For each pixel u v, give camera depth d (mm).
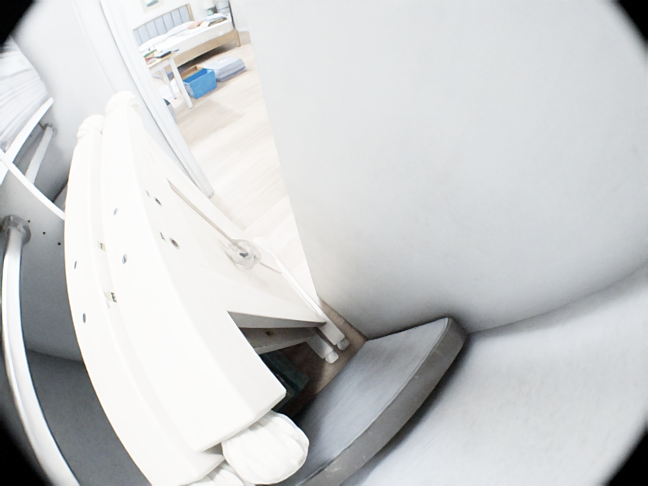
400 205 227
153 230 154
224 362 118
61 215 165
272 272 831
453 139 133
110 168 198
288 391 588
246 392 110
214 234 459
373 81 142
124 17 364
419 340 321
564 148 74
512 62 68
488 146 116
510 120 93
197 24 2609
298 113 230
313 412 573
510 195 126
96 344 106
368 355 646
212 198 1460
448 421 171
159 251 144
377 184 230
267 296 437
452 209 179
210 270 266
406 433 216
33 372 106
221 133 1799
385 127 169
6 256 67
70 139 327
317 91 187
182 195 402
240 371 125
